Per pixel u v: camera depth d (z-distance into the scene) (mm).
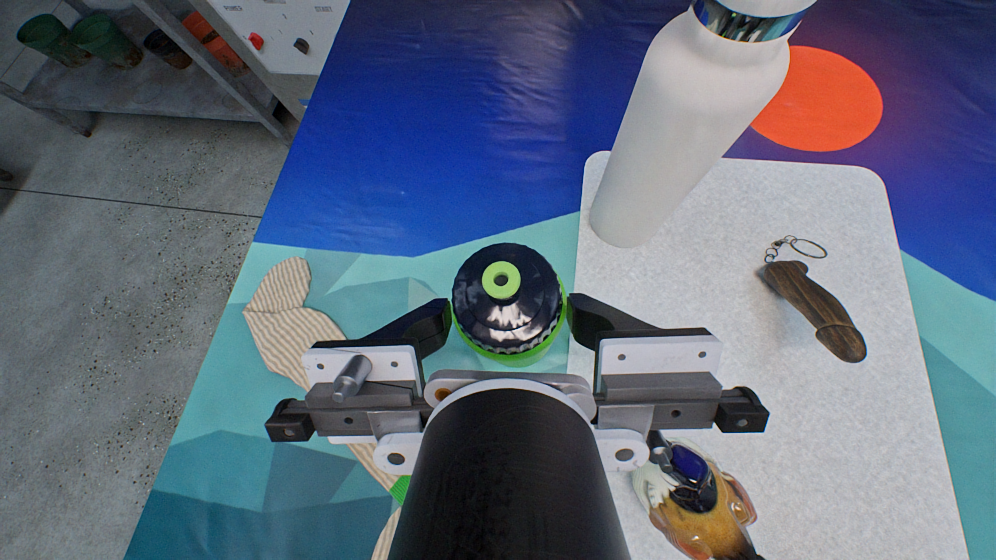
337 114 450
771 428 283
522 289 171
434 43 475
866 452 271
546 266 179
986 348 289
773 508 265
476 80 445
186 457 328
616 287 334
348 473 308
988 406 276
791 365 296
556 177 385
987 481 260
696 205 353
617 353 117
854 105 376
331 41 832
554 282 176
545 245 360
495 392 90
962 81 372
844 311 261
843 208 336
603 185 290
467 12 488
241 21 819
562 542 57
